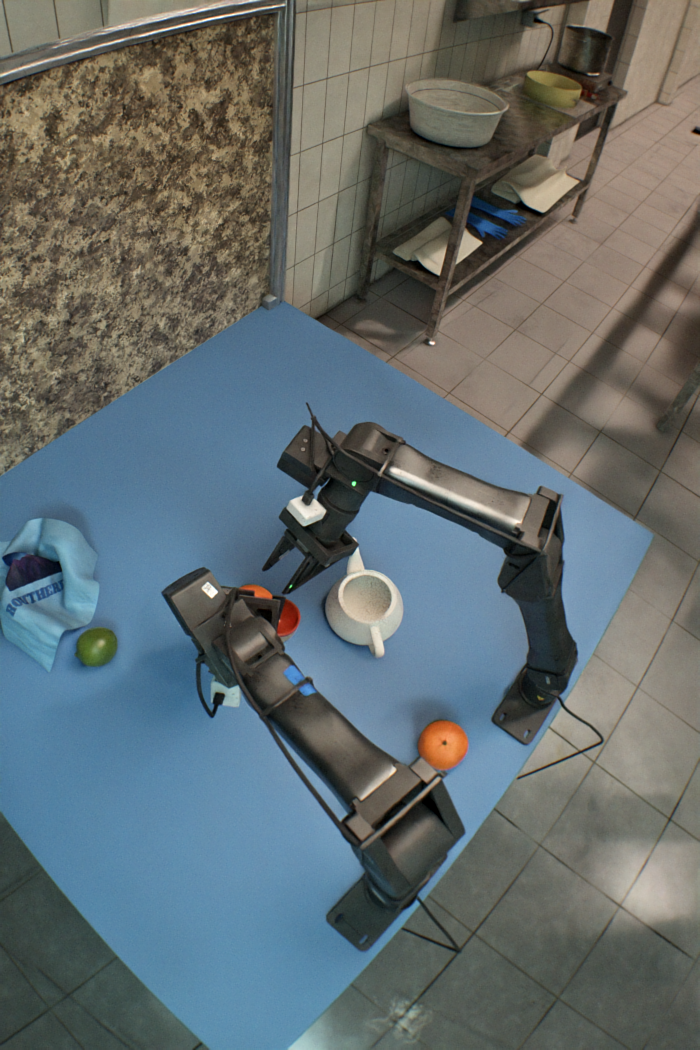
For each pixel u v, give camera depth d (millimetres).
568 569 1041
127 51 880
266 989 587
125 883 683
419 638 958
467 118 1994
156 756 818
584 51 2654
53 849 708
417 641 954
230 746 833
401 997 1045
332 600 945
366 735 846
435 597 1011
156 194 1099
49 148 880
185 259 1256
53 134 871
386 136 2196
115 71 886
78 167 940
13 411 1115
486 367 2579
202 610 649
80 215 997
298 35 1726
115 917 648
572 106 2541
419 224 2835
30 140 847
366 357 1433
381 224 2733
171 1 1207
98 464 1202
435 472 695
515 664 919
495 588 1020
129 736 837
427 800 477
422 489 685
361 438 730
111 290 1147
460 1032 970
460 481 683
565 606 989
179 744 832
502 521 642
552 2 2120
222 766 811
